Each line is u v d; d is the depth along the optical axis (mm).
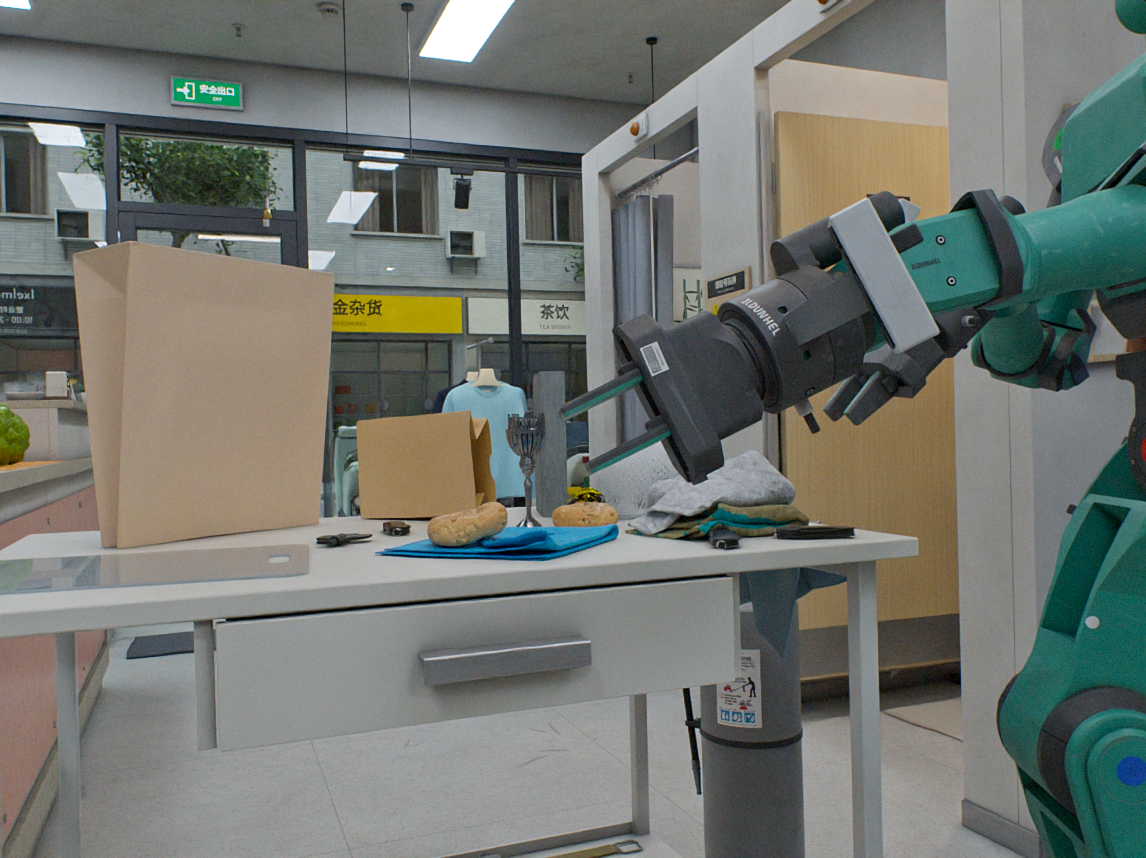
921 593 3131
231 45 4911
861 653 1076
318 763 2737
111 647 4339
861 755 1079
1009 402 2059
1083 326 1232
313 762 2745
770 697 1826
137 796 2517
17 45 4734
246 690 805
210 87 5036
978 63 2116
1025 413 2019
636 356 644
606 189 4163
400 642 852
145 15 4539
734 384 644
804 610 2985
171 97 4967
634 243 4037
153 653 4144
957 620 3178
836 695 3267
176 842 2224
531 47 5033
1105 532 1077
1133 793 939
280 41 4877
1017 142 2021
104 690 3594
